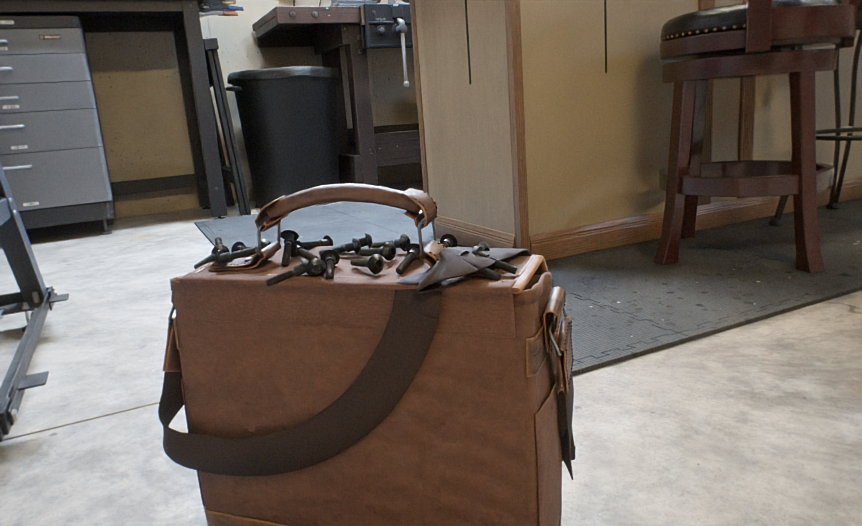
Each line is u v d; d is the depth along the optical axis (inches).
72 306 69.40
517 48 66.80
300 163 129.58
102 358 52.79
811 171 60.48
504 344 21.92
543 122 69.93
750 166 74.96
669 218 66.95
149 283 77.15
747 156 84.37
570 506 29.27
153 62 135.46
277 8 121.44
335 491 25.59
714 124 81.37
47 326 62.79
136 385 46.71
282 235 26.60
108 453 37.15
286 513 26.94
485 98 73.17
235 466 26.61
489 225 76.89
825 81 89.48
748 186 61.29
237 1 140.75
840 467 30.74
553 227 72.84
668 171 66.90
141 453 36.87
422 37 84.86
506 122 70.07
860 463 30.94
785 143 87.90
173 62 137.14
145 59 134.70
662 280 61.84
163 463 35.60
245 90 126.91
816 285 57.01
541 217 71.88
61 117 109.09
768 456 32.07
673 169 66.11
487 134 74.02
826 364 41.94
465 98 77.24
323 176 132.98
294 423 25.50
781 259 66.25
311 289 23.93
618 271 66.09
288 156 128.68
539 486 22.63
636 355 45.21
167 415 27.77
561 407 28.24
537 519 23.03
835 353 43.51
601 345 46.89
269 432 26.07
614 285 61.34
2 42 103.79
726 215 84.38
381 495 24.83
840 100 91.59
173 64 137.20
